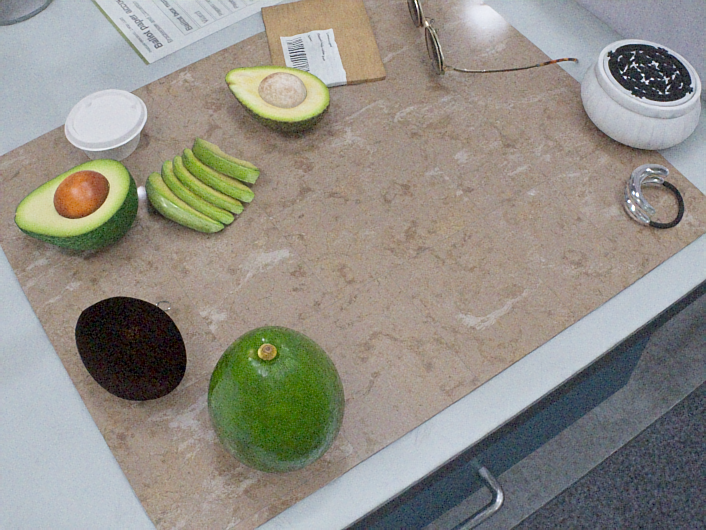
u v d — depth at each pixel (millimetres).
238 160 761
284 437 550
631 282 704
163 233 738
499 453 703
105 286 709
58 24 899
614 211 745
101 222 683
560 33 878
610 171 770
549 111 812
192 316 692
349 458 624
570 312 690
